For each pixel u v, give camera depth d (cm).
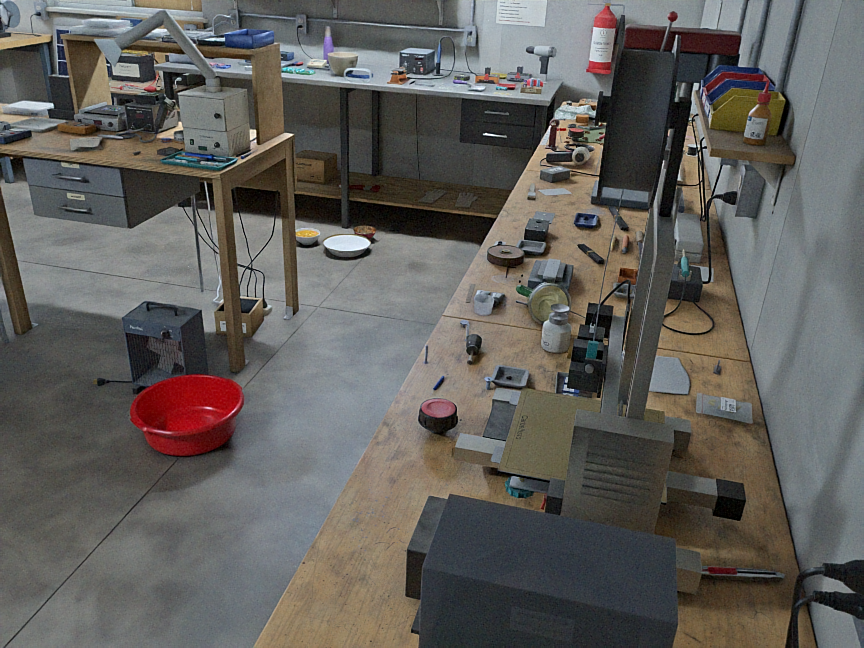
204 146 300.9
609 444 90.1
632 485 92.1
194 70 457.7
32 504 245.5
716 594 103.7
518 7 463.9
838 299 110.3
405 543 110.0
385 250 452.3
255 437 282.3
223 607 211.6
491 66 483.1
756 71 204.3
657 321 86.5
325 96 519.0
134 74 513.9
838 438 101.3
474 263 204.5
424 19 481.0
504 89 433.9
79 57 331.4
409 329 363.7
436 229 487.8
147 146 311.9
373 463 126.1
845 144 118.6
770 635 97.9
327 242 450.0
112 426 284.9
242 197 529.4
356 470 124.3
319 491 256.7
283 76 446.6
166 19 281.6
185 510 245.8
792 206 147.5
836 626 91.8
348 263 432.5
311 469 267.0
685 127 89.6
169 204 332.9
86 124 325.3
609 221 239.5
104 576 219.8
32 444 273.3
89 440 276.7
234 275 305.6
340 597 100.6
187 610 210.2
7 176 534.0
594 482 92.9
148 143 316.2
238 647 200.1
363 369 329.0
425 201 476.6
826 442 105.9
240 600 214.0
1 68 572.9
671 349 165.8
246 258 433.1
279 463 269.2
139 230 465.4
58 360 325.6
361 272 421.9
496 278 196.2
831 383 107.6
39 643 198.7
